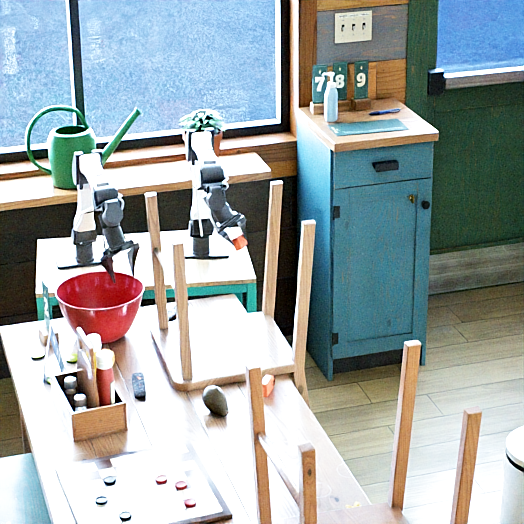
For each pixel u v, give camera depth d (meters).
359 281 5.640
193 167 4.757
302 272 4.122
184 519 3.514
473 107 6.203
